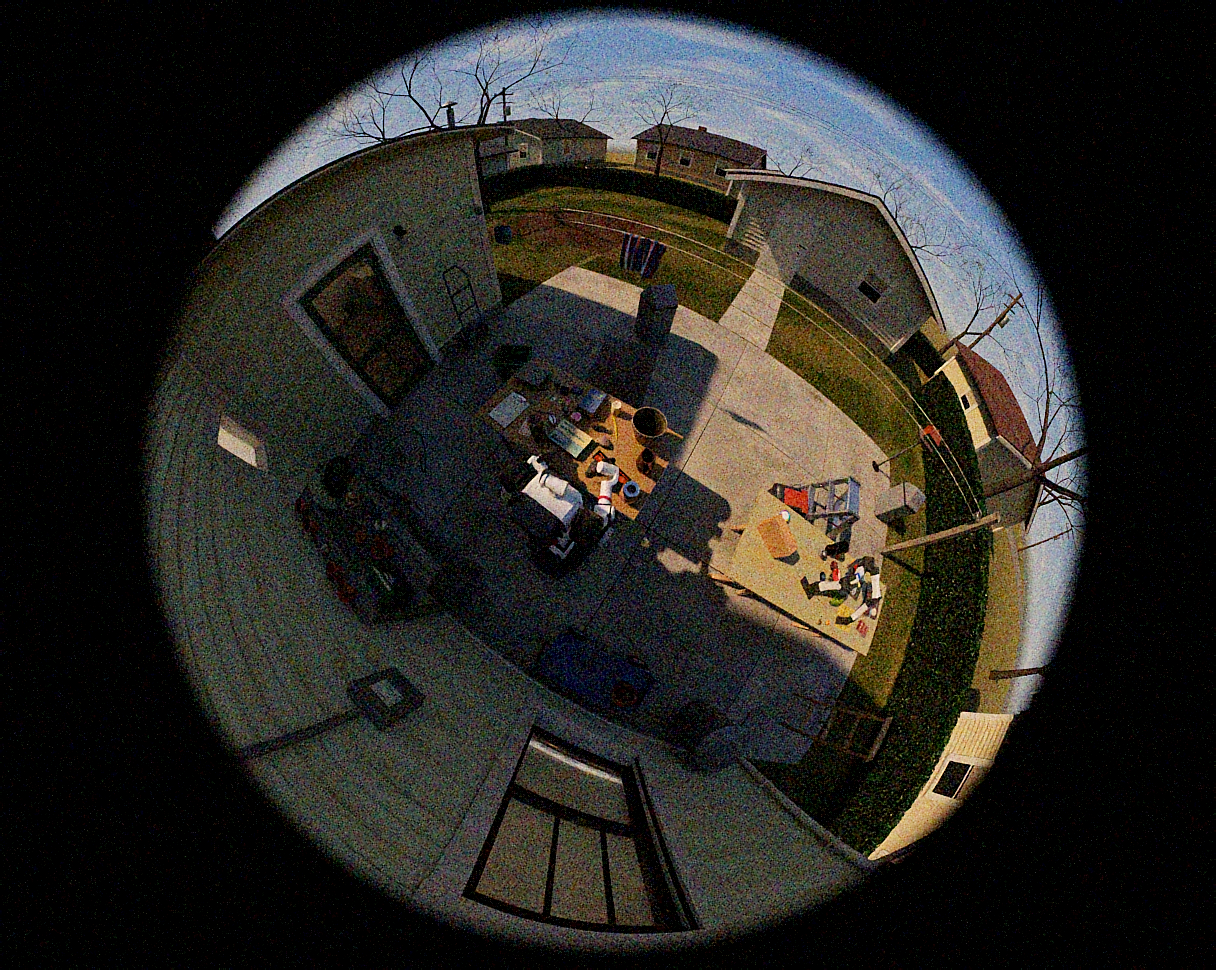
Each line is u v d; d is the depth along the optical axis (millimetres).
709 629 2218
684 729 1617
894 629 2178
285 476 1090
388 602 1115
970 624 1016
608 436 1965
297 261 572
